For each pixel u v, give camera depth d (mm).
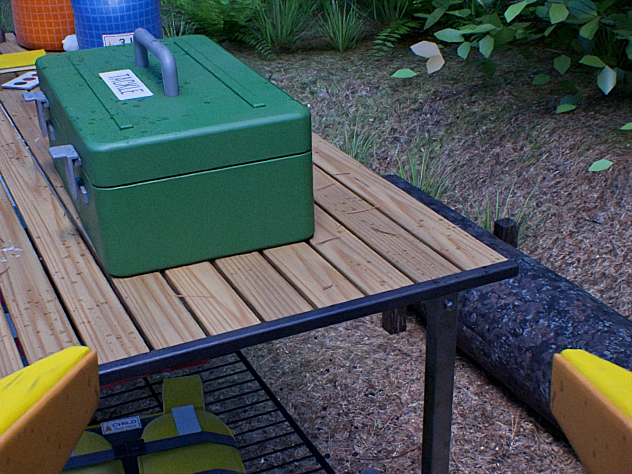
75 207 960
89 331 752
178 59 993
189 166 798
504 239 2034
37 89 1379
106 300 796
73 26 1547
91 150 771
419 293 779
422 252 839
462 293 1824
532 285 1737
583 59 2167
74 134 831
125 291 808
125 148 772
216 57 991
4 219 962
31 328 762
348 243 864
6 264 869
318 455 1295
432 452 952
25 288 824
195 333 739
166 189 800
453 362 904
